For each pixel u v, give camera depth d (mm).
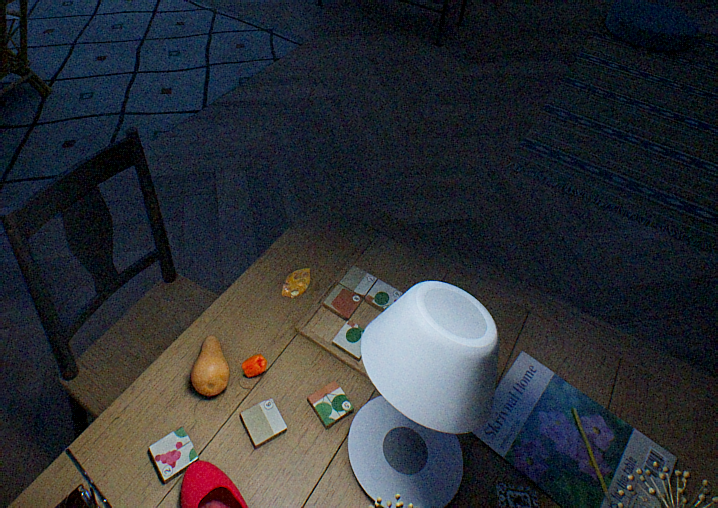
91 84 3202
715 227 2544
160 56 3503
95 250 1387
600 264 2333
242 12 4096
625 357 1158
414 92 3340
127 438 975
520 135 3046
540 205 2603
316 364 1107
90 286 2101
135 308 1520
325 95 3258
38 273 1225
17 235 1170
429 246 1374
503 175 2764
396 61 3634
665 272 2318
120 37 3673
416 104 3236
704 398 1095
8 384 1784
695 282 2284
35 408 1729
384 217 1446
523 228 2478
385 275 1295
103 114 2975
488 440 1001
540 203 2615
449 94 3345
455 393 750
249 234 2356
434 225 2460
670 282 2278
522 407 1054
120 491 909
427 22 4139
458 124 3097
